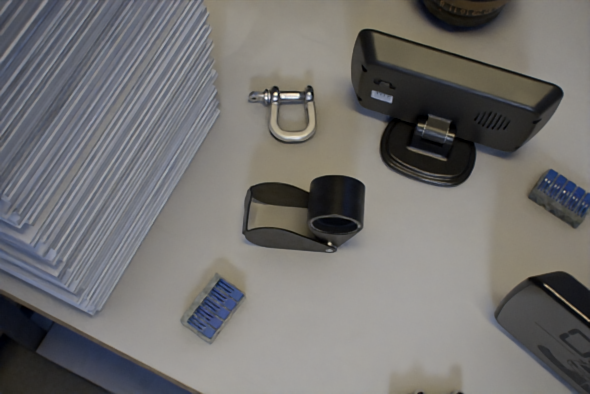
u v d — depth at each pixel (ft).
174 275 1.338
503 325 1.291
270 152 1.431
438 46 1.530
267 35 1.525
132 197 1.201
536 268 1.366
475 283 1.352
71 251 1.071
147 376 3.473
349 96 1.481
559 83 1.508
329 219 1.289
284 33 1.528
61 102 0.878
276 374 1.282
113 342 1.292
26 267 1.150
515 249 1.378
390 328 1.317
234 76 1.488
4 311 3.033
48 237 0.985
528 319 1.217
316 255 1.361
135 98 1.054
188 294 1.326
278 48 1.515
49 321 3.549
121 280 1.331
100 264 1.198
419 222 1.390
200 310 1.288
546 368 1.301
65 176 0.969
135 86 1.037
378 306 1.331
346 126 1.457
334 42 1.524
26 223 0.948
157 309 1.315
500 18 1.559
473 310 1.334
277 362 1.289
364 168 1.426
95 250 1.155
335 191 1.229
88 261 1.147
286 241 1.323
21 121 0.812
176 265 1.345
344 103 1.475
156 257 1.349
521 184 1.425
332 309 1.326
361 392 1.276
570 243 1.386
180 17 1.080
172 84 1.160
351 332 1.312
